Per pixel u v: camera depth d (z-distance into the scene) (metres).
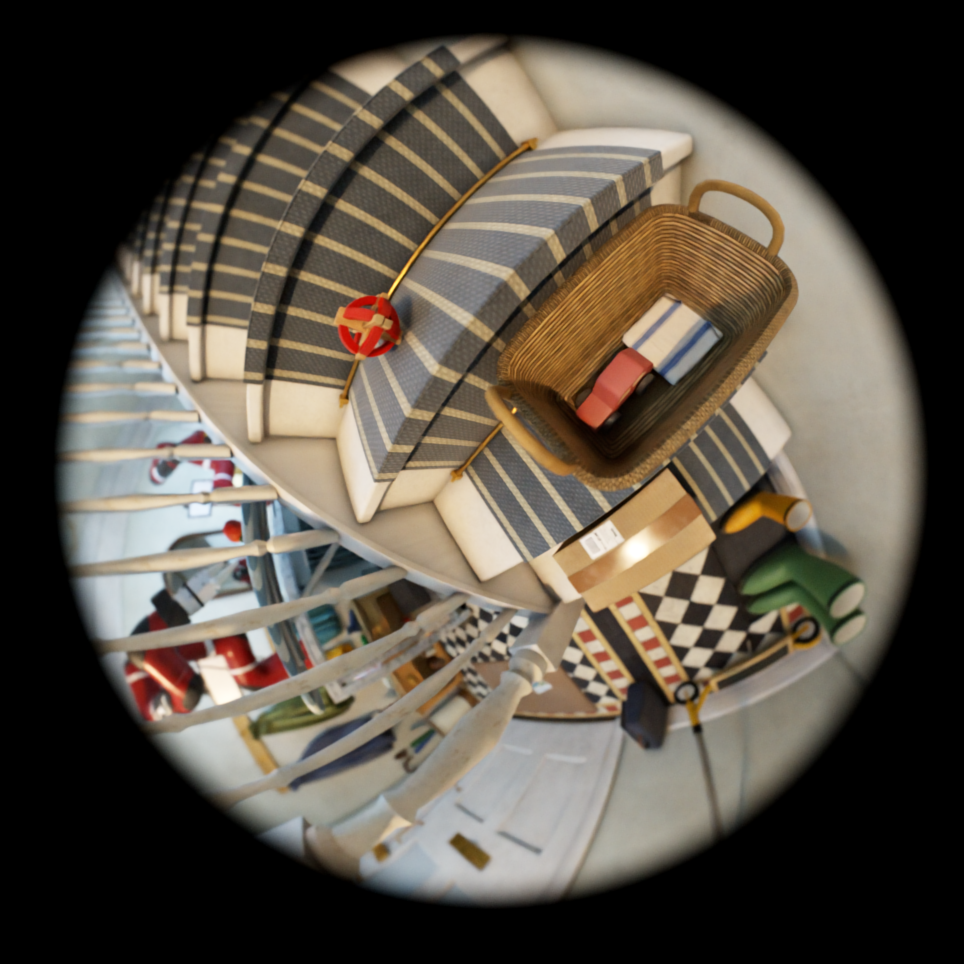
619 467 0.203
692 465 0.343
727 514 0.392
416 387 0.203
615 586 0.336
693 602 0.444
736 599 0.338
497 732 0.187
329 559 0.435
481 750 0.151
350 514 0.352
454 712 0.936
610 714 0.543
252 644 0.531
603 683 0.602
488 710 0.228
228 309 0.143
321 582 1.223
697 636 0.405
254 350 0.157
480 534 0.442
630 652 0.558
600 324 0.228
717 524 0.420
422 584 0.399
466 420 0.324
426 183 0.114
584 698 0.636
